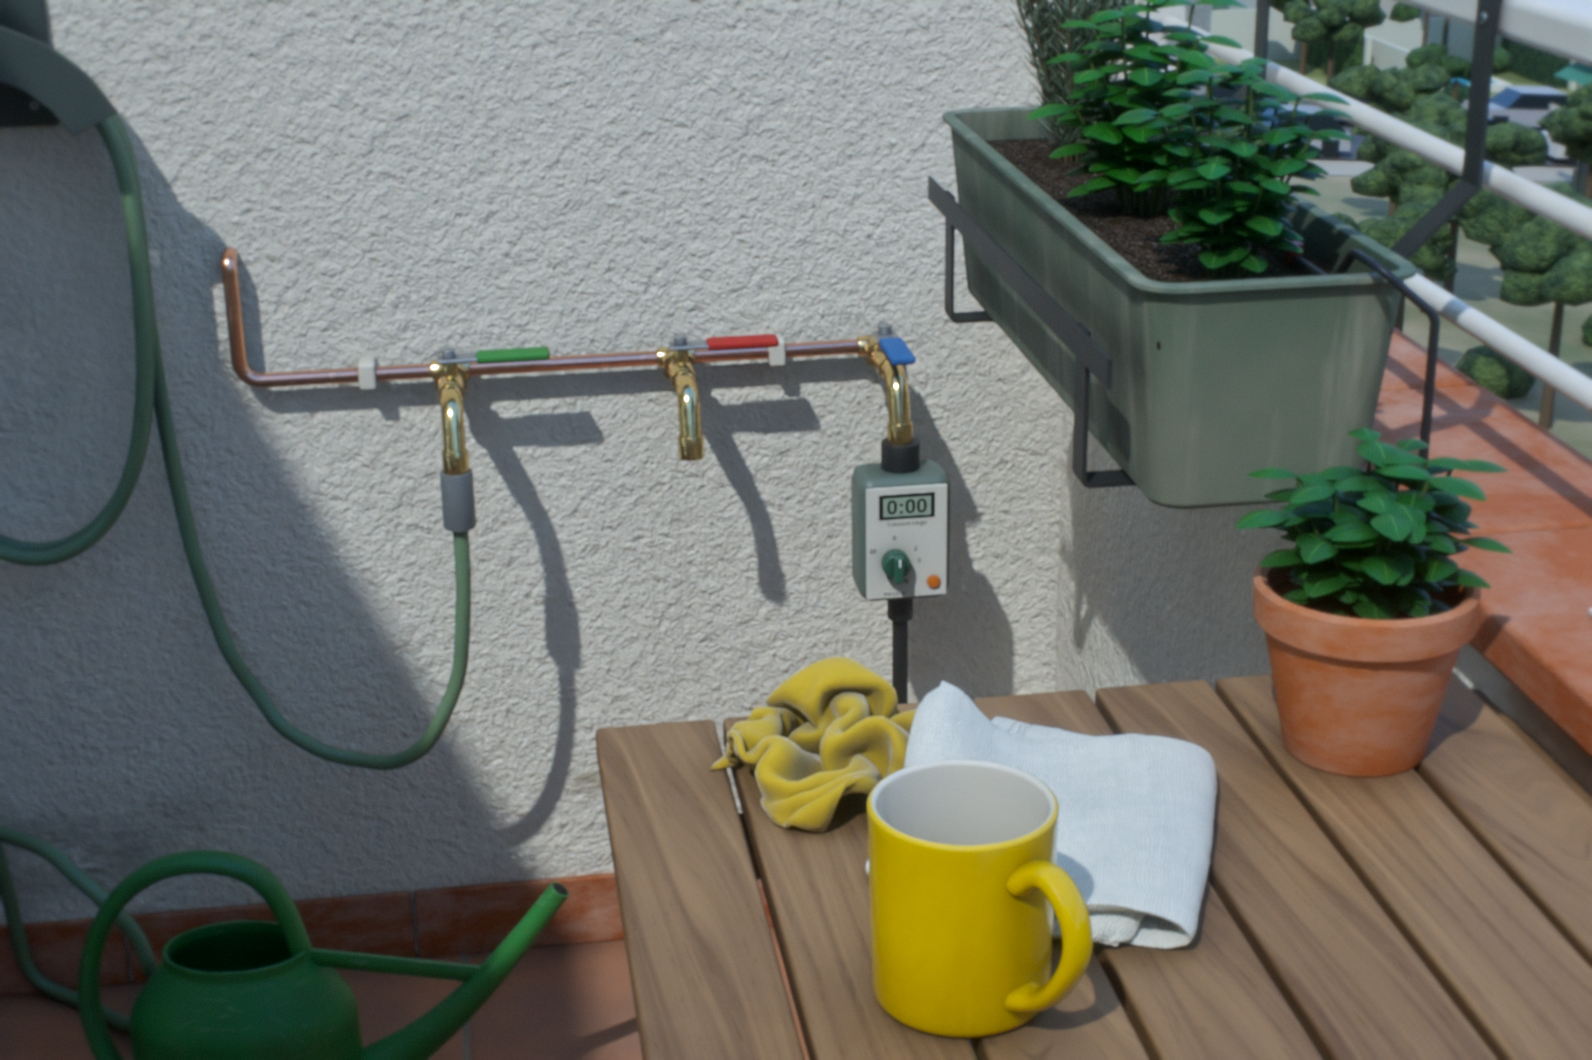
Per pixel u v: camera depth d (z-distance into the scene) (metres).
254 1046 2.037
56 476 2.208
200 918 2.385
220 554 2.259
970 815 1.011
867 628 2.391
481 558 2.301
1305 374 1.376
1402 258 1.388
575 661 2.356
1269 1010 0.984
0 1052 2.285
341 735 2.346
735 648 2.377
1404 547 1.153
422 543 2.286
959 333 2.292
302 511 2.256
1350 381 1.383
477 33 2.120
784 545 2.345
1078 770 1.160
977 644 2.417
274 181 2.140
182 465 2.222
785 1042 0.968
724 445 2.297
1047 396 2.330
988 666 2.428
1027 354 1.702
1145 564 2.078
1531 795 1.165
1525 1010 0.980
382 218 2.167
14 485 2.205
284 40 2.097
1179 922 1.021
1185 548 1.955
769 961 1.029
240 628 2.289
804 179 2.214
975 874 0.934
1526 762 1.200
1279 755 1.213
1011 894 0.943
